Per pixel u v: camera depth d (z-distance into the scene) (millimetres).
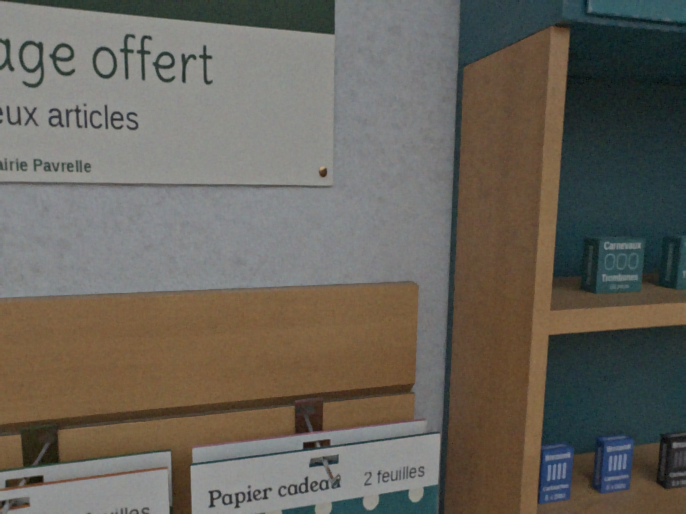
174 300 447
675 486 538
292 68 466
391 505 452
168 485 397
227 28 446
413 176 518
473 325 491
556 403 586
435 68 510
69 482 374
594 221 568
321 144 482
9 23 401
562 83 379
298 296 477
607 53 446
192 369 459
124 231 449
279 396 485
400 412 523
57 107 418
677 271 498
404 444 448
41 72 411
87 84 422
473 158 485
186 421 463
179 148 448
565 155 546
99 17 418
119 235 449
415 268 532
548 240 393
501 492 447
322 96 477
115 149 434
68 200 434
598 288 473
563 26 373
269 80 461
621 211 576
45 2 406
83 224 440
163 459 421
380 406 516
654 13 373
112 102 428
